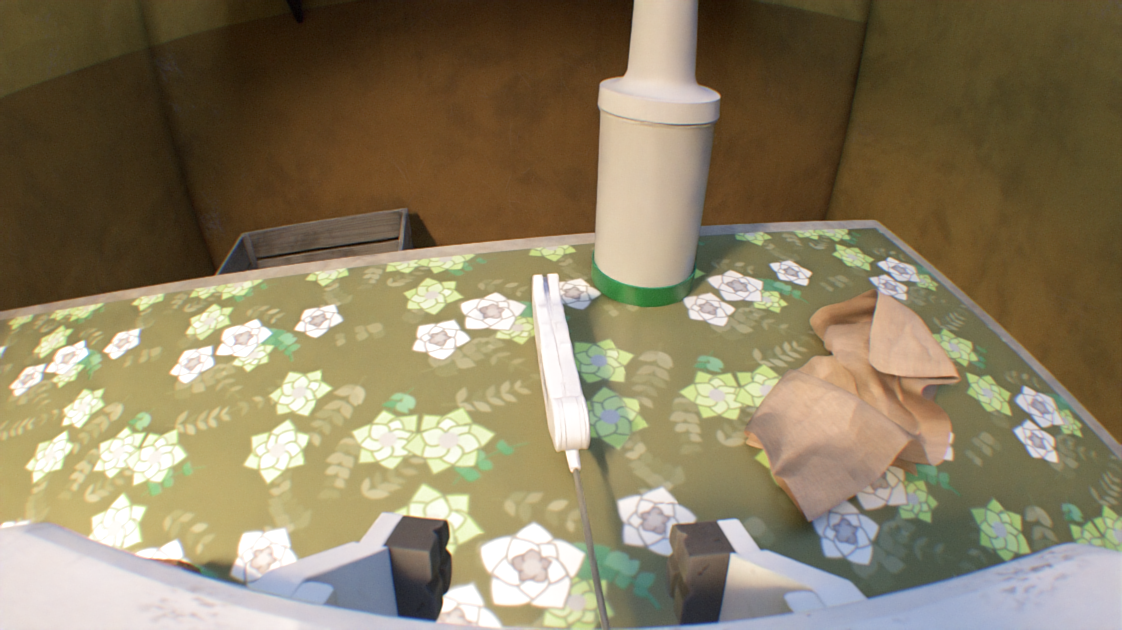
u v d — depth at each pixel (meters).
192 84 1.002
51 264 0.628
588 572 0.233
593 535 0.251
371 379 0.341
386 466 0.282
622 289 0.411
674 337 0.385
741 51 1.262
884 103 1.264
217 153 1.130
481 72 1.185
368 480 0.273
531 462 0.290
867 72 1.302
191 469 0.263
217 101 1.050
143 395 0.310
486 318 0.401
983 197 0.975
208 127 1.081
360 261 0.477
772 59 1.288
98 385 0.313
